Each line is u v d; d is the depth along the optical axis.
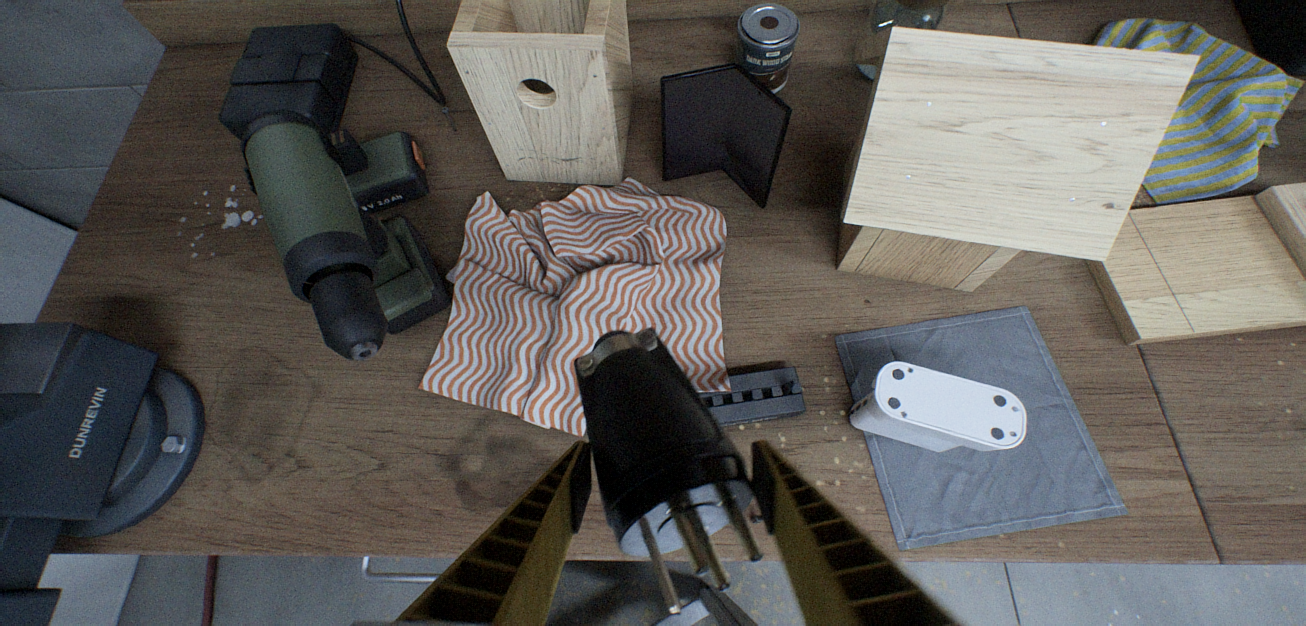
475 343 0.584
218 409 0.575
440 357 0.577
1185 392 0.519
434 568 1.329
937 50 0.397
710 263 0.586
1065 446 0.505
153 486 0.530
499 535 0.134
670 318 0.579
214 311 0.622
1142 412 0.515
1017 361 0.540
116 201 0.696
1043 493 0.491
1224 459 0.494
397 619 0.098
